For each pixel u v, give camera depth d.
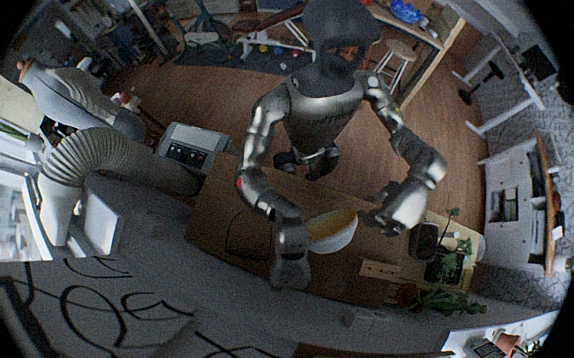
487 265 1.033
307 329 0.285
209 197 0.569
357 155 1.470
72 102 0.296
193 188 0.831
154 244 0.399
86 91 0.336
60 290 0.093
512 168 0.808
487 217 1.082
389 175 1.416
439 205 1.321
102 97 0.440
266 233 0.536
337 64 0.276
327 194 0.552
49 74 0.177
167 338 0.135
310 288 0.492
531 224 0.499
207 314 0.254
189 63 1.866
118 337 0.105
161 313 0.192
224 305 0.285
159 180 0.570
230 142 0.773
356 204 0.540
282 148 1.515
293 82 0.333
